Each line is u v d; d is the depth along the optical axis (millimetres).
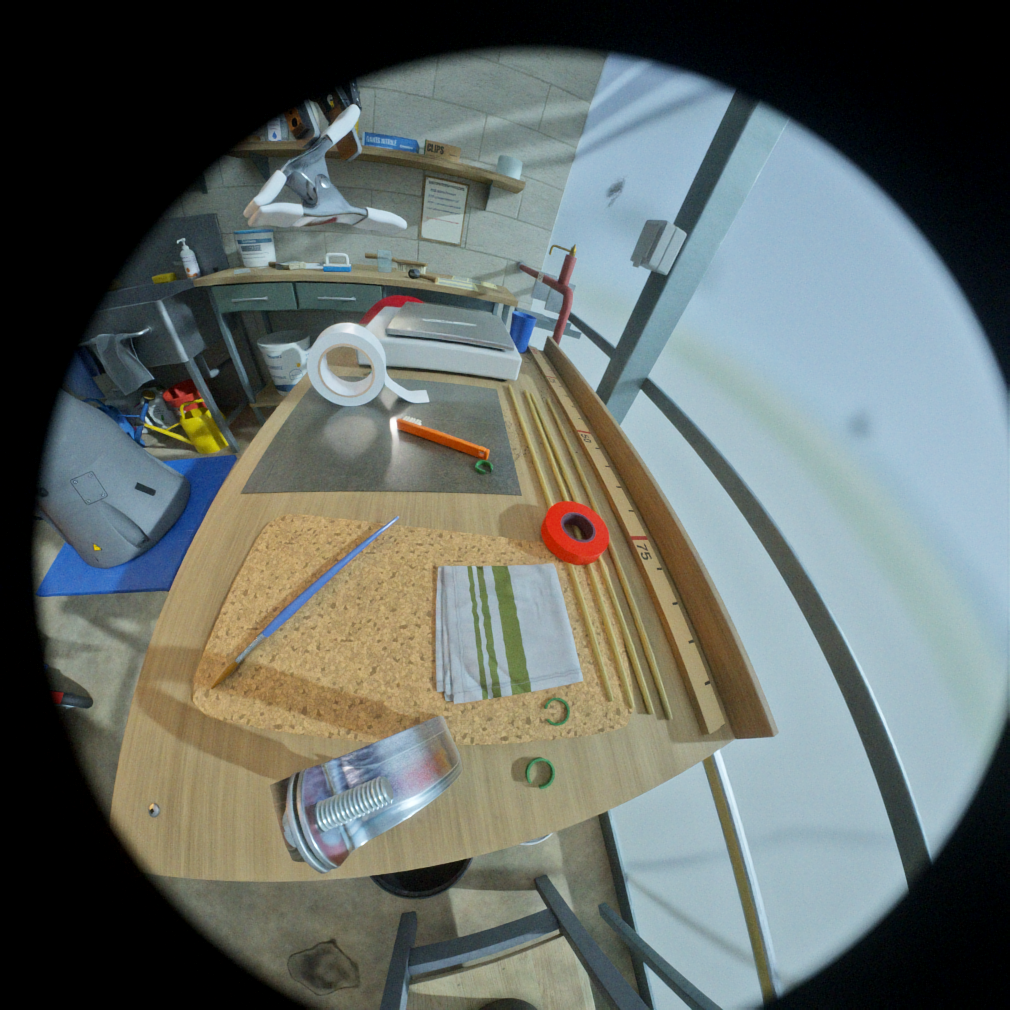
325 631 194
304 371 1134
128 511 234
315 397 355
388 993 235
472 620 235
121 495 220
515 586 267
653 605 314
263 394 1132
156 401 926
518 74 449
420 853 134
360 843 63
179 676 133
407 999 258
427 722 115
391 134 568
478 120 591
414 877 456
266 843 104
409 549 260
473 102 526
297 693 163
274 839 108
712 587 290
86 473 167
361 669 189
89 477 172
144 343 552
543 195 905
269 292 710
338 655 188
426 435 357
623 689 241
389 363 443
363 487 287
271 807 118
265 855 100
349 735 161
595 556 297
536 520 335
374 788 64
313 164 93
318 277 740
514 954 371
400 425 352
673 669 272
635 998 208
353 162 617
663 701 242
